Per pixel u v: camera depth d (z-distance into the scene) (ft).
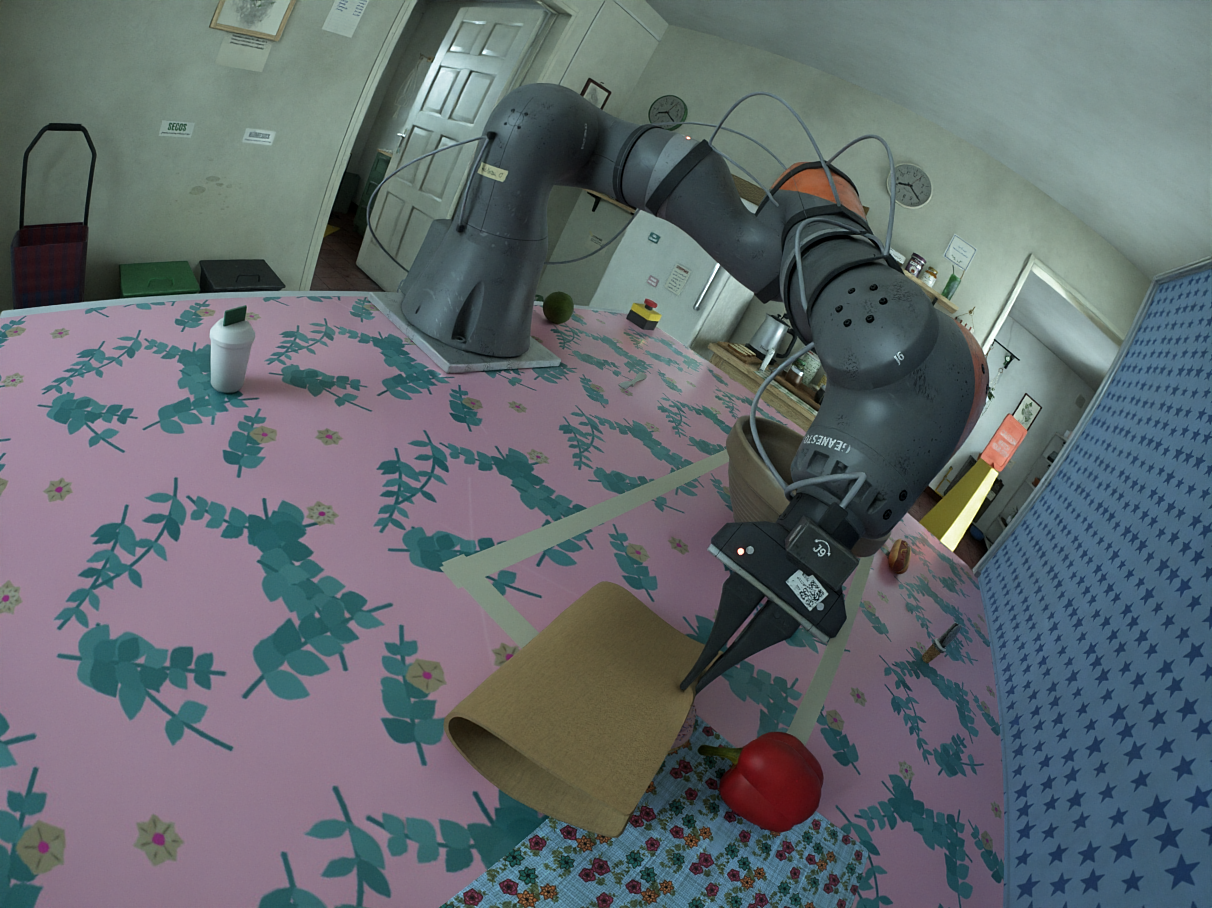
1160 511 1.446
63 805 0.402
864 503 1.048
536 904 0.734
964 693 1.998
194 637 0.863
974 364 1.013
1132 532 1.636
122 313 1.556
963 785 1.410
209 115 4.093
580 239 10.749
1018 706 1.815
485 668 1.220
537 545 1.711
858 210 1.740
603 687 1.087
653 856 0.918
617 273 8.178
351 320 2.453
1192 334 1.595
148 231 4.373
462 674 1.173
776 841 1.037
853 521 1.093
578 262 10.884
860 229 1.640
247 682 0.862
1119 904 0.504
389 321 2.635
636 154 2.122
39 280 2.844
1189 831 0.465
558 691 1.037
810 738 1.426
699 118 8.719
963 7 3.009
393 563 1.365
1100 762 0.988
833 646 1.921
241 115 4.442
